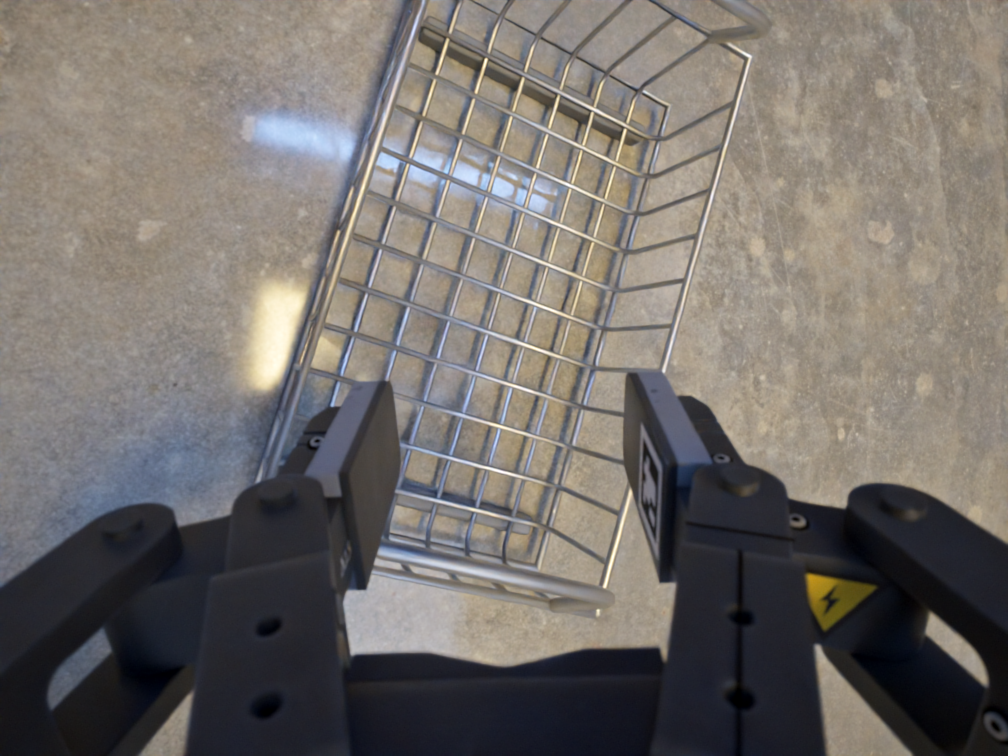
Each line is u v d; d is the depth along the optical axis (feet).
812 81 1.038
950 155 1.151
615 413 0.785
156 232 0.720
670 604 0.967
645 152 0.934
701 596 0.202
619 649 0.213
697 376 0.975
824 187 1.052
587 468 0.913
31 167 0.678
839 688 1.088
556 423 0.895
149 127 0.715
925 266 1.136
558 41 0.883
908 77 1.111
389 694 0.197
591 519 0.917
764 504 0.272
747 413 1.009
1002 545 0.242
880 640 0.270
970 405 1.184
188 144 0.729
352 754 0.167
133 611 0.269
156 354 0.722
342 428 0.358
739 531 0.256
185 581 0.271
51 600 0.237
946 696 0.257
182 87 0.725
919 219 1.128
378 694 0.198
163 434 0.727
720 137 0.979
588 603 0.618
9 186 0.672
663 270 0.949
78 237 0.694
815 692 0.169
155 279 0.720
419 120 0.785
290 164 0.767
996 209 1.196
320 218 0.780
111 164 0.703
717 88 0.975
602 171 0.911
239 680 0.180
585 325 0.869
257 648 0.191
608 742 0.180
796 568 0.212
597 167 0.908
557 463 0.897
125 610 0.268
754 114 1.000
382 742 0.183
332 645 0.191
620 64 0.917
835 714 1.087
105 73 0.699
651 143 0.937
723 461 0.332
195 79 0.730
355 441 0.344
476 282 0.811
